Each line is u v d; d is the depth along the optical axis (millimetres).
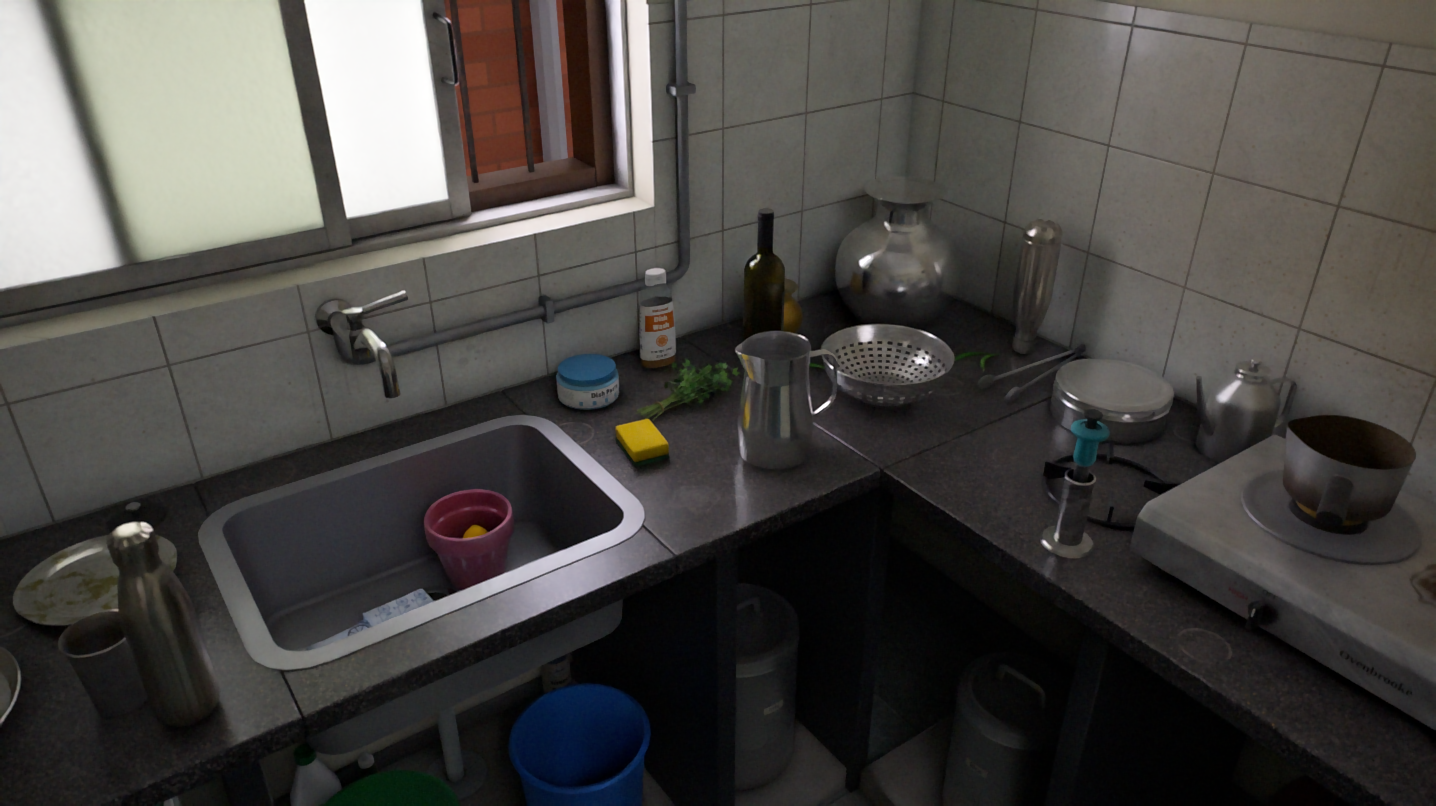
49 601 1375
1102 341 1955
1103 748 1552
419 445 1709
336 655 1285
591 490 1633
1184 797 1878
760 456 1638
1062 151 1907
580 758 1985
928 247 1988
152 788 1126
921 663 2422
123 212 1490
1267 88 1576
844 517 1835
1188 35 1653
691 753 1864
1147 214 1801
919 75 2142
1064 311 2008
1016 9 1903
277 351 1615
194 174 1522
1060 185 1932
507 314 1805
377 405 1751
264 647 1297
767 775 2035
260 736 1179
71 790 1115
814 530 1929
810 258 2197
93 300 1504
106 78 1413
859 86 2079
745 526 1520
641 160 1901
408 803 1769
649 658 1900
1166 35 1682
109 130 1440
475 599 1375
